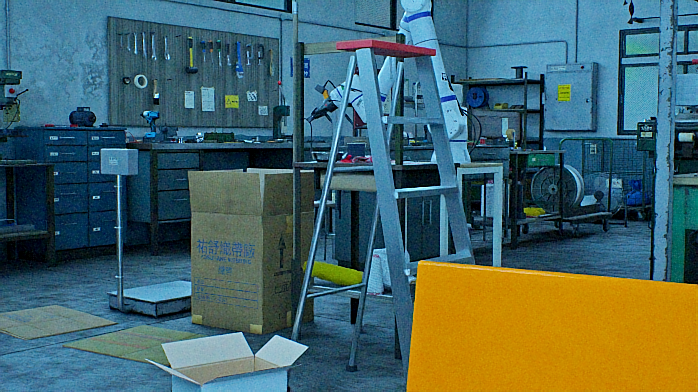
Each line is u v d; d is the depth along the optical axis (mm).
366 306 4693
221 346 3003
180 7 7618
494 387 1857
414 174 3746
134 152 4316
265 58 8429
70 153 6309
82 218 6454
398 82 3116
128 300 4488
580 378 1763
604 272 5900
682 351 1667
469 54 11390
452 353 1918
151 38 7346
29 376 3307
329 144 8219
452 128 4163
